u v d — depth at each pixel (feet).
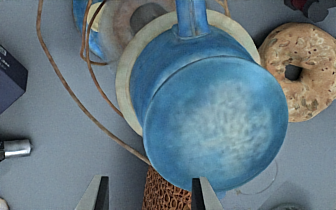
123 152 1.711
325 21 1.663
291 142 1.808
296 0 1.543
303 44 1.572
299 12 1.637
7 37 1.510
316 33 1.582
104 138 1.681
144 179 1.762
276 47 1.583
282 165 1.837
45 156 1.669
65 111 1.624
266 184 1.855
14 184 1.686
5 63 1.430
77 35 1.543
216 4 1.581
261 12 1.615
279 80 1.624
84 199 0.427
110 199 1.768
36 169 1.680
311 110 1.654
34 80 1.571
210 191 0.448
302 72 1.682
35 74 1.565
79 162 1.697
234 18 1.607
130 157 1.722
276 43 1.579
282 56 1.598
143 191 1.779
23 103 1.591
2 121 1.601
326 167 1.873
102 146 1.690
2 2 1.472
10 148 1.581
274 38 1.587
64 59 1.563
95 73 1.596
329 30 1.677
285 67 1.699
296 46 1.573
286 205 1.904
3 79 1.386
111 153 1.705
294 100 1.653
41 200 1.724
